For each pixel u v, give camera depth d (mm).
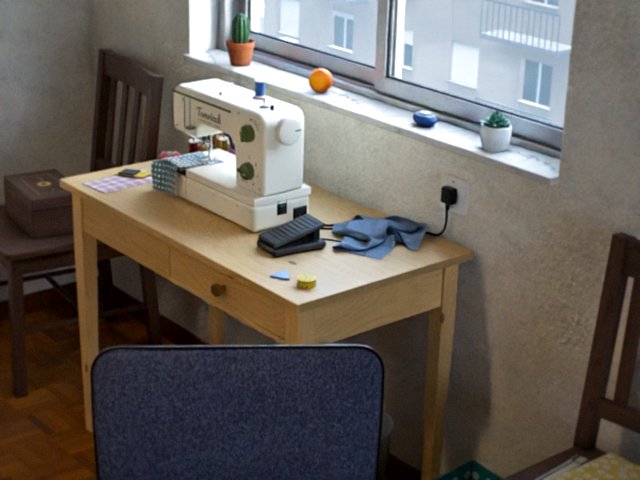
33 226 3700
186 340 4071
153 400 2173
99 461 2211
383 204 3206
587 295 2746
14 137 4101
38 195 3716
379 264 2851
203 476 2219
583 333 2777
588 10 2585
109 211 3170
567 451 2665
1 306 4239
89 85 4224
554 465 2611
